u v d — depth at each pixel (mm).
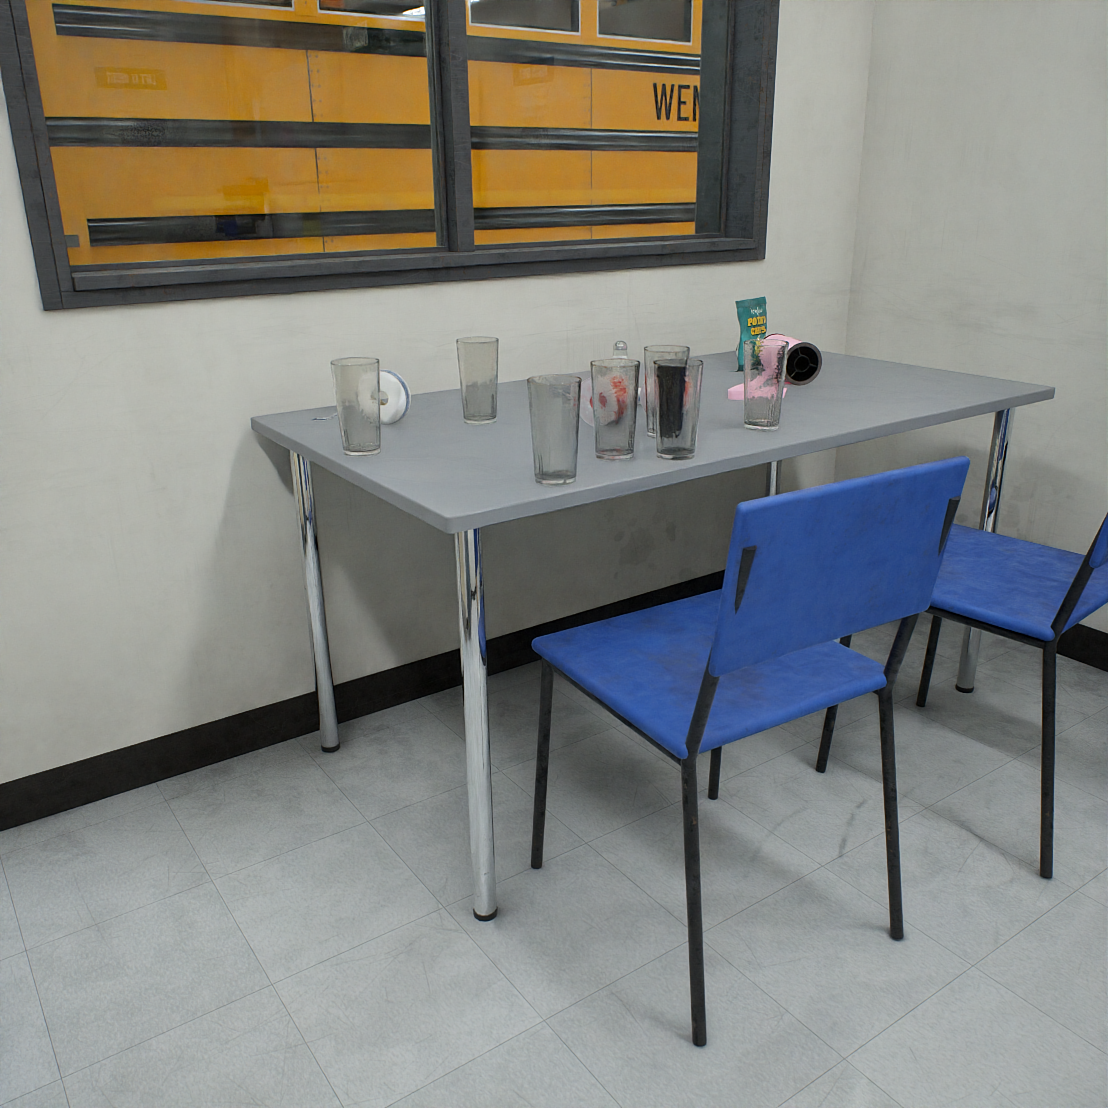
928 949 1592
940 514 1332
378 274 2033
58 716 1924
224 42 3777
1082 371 2380
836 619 1315
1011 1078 1358
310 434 1806
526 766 2115
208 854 1846
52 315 1724
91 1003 1507
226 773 2103
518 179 4664
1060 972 1540
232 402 1947
